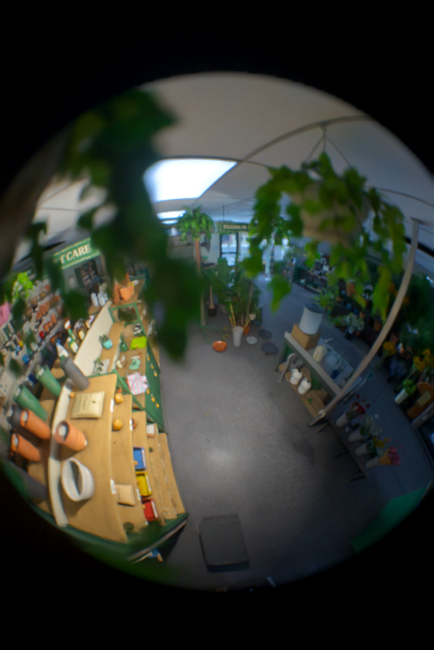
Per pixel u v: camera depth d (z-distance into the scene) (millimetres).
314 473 1302
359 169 241
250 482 1349
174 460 1578
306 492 1102
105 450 534
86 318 259
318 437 1731
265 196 258
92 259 4594
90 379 907
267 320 4249
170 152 365
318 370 1740
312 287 5995
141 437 1123
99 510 228
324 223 225
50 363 1820
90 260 4432
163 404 2284
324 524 586
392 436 1257
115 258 93
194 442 1816
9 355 861
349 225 191
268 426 1991
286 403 2279
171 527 512
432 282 1379
